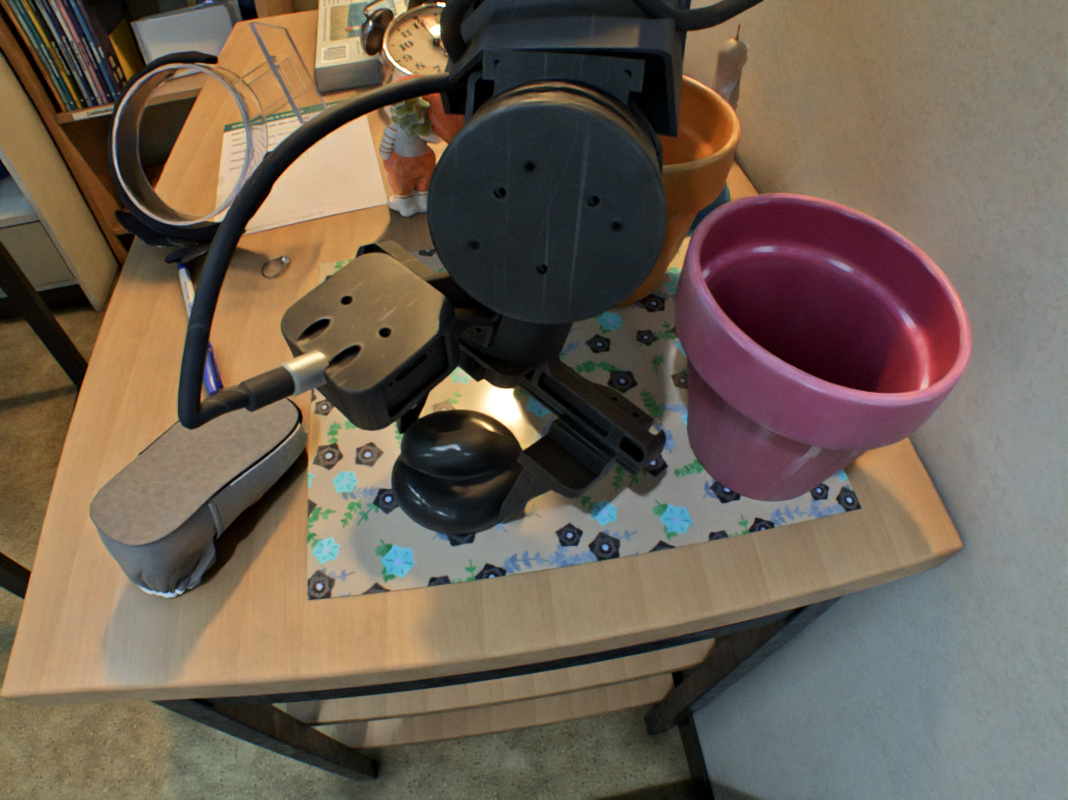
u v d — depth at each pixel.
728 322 0.253
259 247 0.471
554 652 0.307
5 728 0.876
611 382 0.396
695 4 0.584
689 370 0.321
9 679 0.267
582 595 0.314
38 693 0.265
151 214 0.438
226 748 0.895
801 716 0.557
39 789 0.827
